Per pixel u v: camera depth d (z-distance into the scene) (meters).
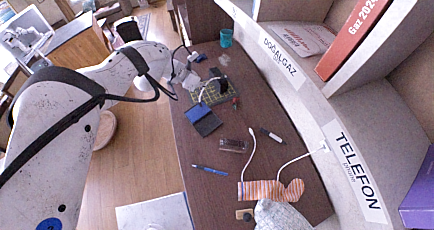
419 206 0.054
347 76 0.116
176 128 0.551
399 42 0.077
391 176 0.096
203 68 0.727
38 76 0.076
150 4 3.522
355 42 0.105
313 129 0.450
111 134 1.189
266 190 0.411
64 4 2.286
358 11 0.088
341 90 0.143
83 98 0.108
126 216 0.439
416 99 0.128
